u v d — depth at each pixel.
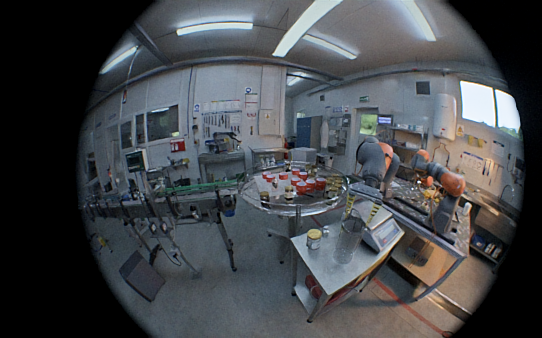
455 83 0.842
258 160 3.146
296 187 1.135
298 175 1.489
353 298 0.788
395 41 1.120
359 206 0.718
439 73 1.061
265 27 1.257
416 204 1.021
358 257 0.485
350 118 3.544
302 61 2.636
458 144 1.151
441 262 0.651
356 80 2.894
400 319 0.408
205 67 1.841
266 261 1.233
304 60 2.577
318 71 2.818
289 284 0.981
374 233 0.533
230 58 1.866
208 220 0.949
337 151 3.809
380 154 0.493
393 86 2.123
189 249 1.114
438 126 1.256
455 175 0.494
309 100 5.362
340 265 0.454
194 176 2.499
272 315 0.646
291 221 1.362
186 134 2.104
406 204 1.027
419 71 1.383
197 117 2.176
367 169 0.507
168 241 1.078
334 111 4.101
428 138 1.720
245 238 1.531
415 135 1.972
